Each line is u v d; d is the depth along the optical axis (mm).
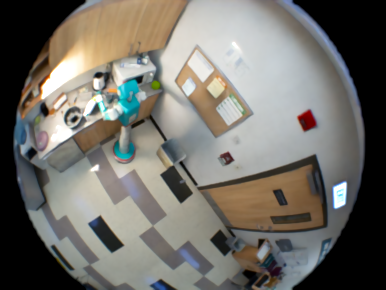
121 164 2298
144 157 2500
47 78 741
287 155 1140
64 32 423
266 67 930
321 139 815
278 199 1400
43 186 1475
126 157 2226
